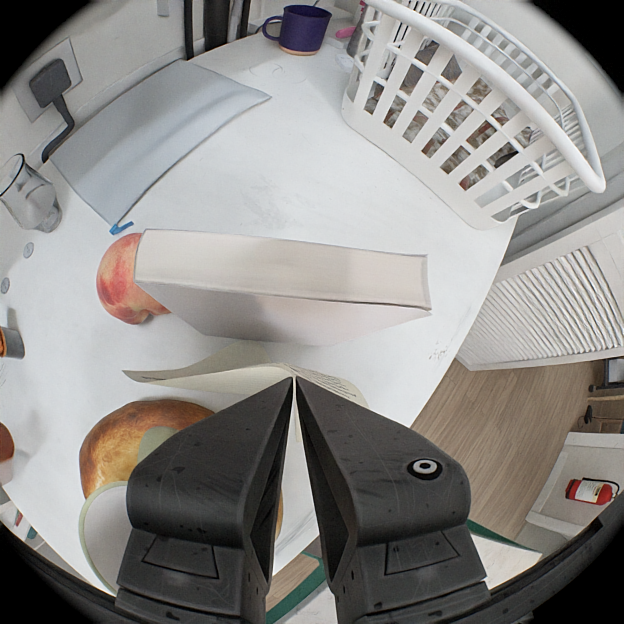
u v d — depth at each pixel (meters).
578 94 0.290
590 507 0.823
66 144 0.281
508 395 1.395
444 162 0.336
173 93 0.332
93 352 0.253
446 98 0.231
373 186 0.359
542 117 0.158
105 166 0.290
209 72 0.352
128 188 0.280
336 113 0.377
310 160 0.348
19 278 0.240
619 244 0.341
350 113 0.346
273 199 0.327
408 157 0.352
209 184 0.315
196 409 0.241
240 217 0.314
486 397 1.359
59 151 0.277
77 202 0.276
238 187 0.321
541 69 0.309
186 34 0.315
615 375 1.360
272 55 0.389
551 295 0.626
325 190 0.343
